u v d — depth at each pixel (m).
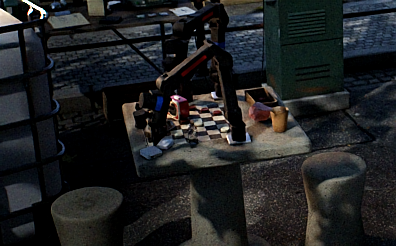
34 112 3.977
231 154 3.650
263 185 5.001
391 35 7.249
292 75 5.856
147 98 3.486
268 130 3.858
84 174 5.135
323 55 5.899
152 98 3.497
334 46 5.910
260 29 7.413
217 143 3.731
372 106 6.113
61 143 4.219
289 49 5.788
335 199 4.139
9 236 4.078
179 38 3.864
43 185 4.085
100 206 3.846
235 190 4.004
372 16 7.771
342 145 5.505
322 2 5.768
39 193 4.109
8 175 3.992
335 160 4.276
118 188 4.969
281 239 4.446
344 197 4.145
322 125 5.803
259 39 7.154
